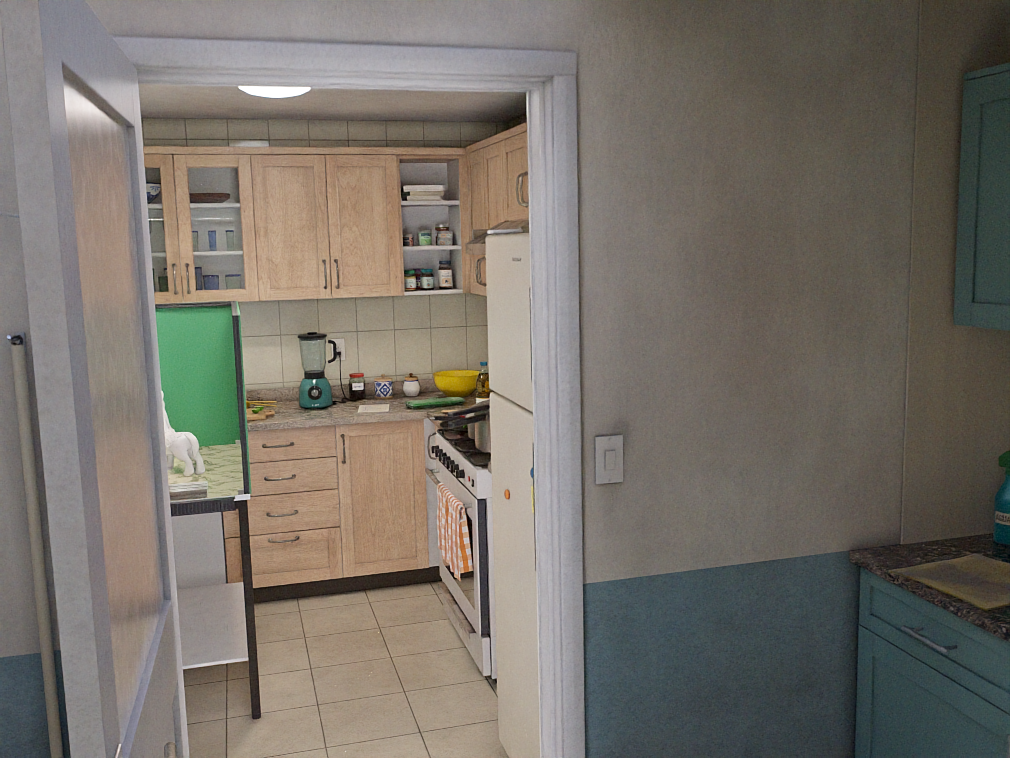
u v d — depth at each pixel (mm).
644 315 2290
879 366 2492
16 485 1957
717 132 2280
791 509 2475
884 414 2515
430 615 4529
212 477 3709
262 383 5117
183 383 4227
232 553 4600
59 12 1179
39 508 1944
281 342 5117
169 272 4614
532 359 2392
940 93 2428
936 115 2433
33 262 1099
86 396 1204
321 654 4127
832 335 2441
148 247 1927
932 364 2529
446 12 2070
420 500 4824
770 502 2455
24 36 1067
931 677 2291
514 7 2109
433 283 5073
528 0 2115
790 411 2436
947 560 2430
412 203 4923
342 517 4725
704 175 2286
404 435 4765
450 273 5080
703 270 2317
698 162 2277
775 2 2278
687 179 2275
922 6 2381
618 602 2372
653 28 2203
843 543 2533
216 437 4297
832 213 2394
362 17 2023
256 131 4943
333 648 4185
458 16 2078
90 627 1169
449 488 4112
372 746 3365
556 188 2179
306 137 5015
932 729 2311
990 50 2452
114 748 1252
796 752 2579
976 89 2348
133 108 1825
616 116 2206
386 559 4823
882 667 2481
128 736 1416
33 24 1067
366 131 5095
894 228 2450
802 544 2498
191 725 3541
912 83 2409
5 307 1908
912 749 2386
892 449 2537
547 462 2318
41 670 2017
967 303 2421
